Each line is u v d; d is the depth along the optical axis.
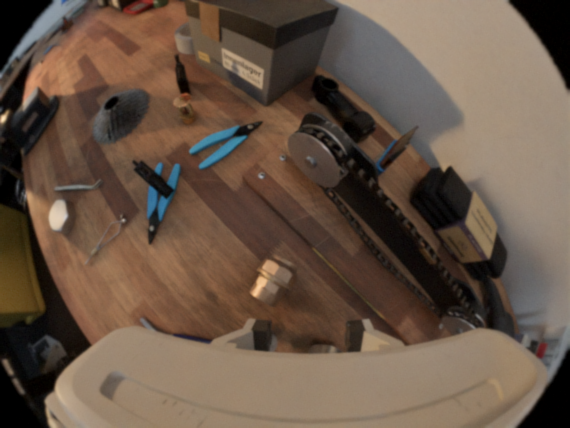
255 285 0.269
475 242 0.273
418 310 0.301
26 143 0.268
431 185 0.307
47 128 0.301
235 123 0.349
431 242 0.349
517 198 0.250
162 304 0.277
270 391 0.060
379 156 0.319
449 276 0.191
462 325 0.202
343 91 0.395
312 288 0.309
